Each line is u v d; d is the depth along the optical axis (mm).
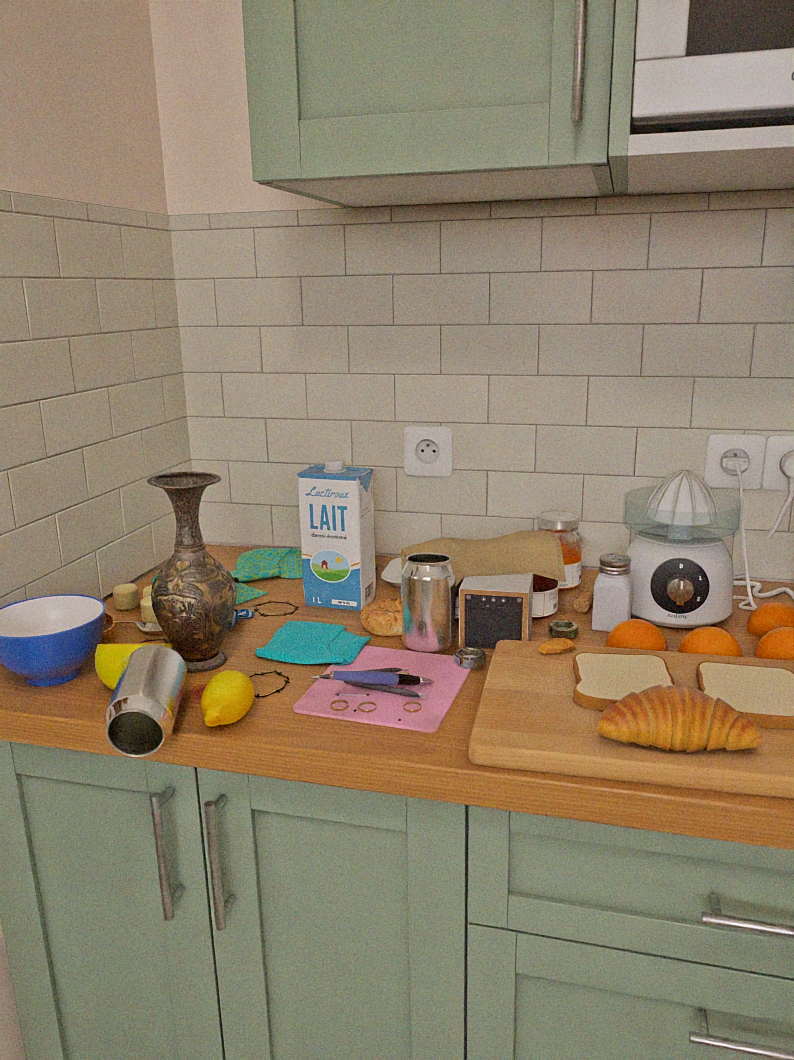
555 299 1221
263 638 1073
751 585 1228
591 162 857
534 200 1191
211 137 1289
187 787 900
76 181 1117
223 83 1261
